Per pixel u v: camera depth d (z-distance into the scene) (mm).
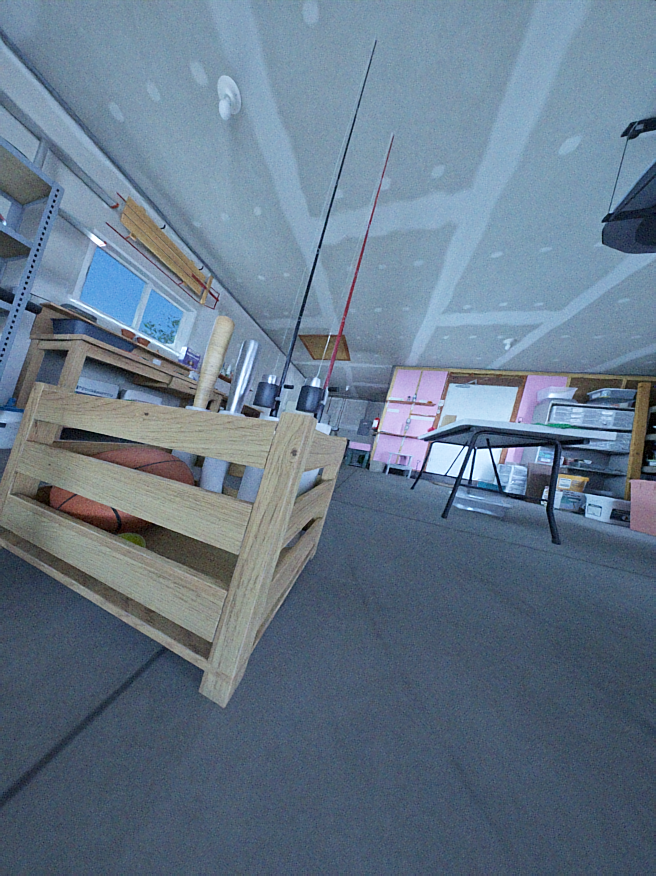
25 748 174
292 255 1962
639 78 868
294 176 1374
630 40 798
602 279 1711
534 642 378
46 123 1194
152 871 134
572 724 257
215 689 223
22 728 184
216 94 1090
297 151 1254
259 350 621
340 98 1039
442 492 2305
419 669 294
